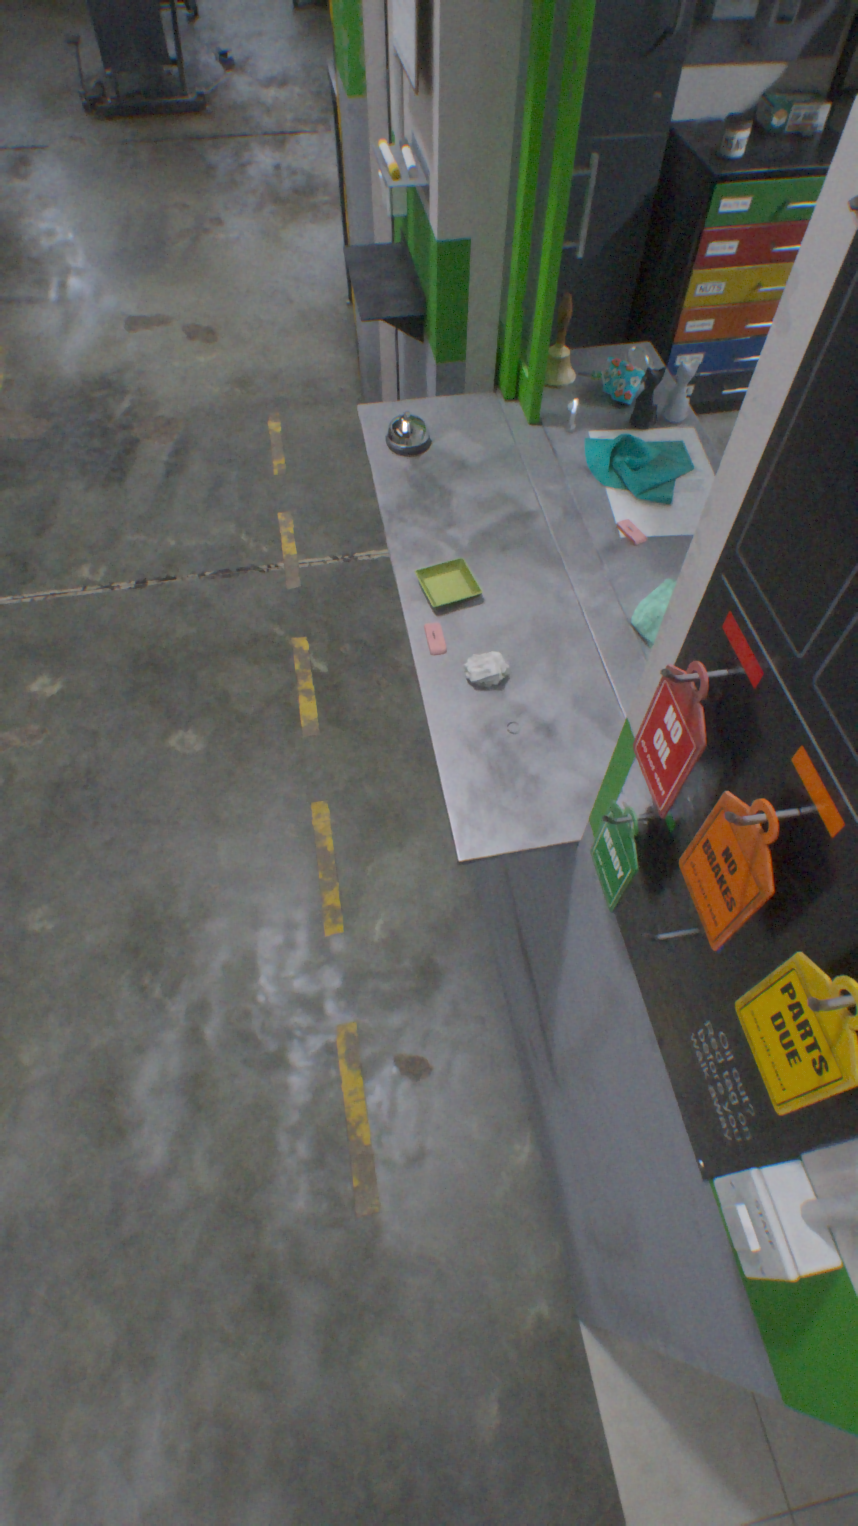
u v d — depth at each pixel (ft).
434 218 4.240
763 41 8.082
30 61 17.354
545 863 3.908
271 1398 4.638
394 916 6.335
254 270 12.252
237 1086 5.597
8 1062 5.661
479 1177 5.303
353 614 8.188
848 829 1.413
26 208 13.314
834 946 1.511
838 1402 1.784
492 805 3.334
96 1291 4.913
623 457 4.619
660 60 7.460
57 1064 5.659
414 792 6.990
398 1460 4.495
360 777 7.069
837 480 1.301
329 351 10.993
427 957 6.150
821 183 8.084
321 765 7.133
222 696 7.555
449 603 3.923
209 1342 4.781
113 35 14.313
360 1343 4.791
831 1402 1.816
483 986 6.030
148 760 7.130
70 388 10.381
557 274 4.116
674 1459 4.518
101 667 7.730
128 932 6.220
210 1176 5.278
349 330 11.313
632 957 2.738
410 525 4.321
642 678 2.296
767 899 1.600
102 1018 5.845
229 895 6.411
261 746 7.238
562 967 3.879
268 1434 4.548
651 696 2.250
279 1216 5.156
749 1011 1.732
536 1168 5.340
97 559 8.580
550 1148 4.967
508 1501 4.406
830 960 1.532
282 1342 4.787
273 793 6.959
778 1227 1.702
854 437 1.246
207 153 14.729
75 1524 4.323
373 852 6.652
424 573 4.054
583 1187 4.160
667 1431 4.586
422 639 3.854
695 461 4.685
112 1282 4.940
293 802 6.911
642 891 2.537
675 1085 2.502
